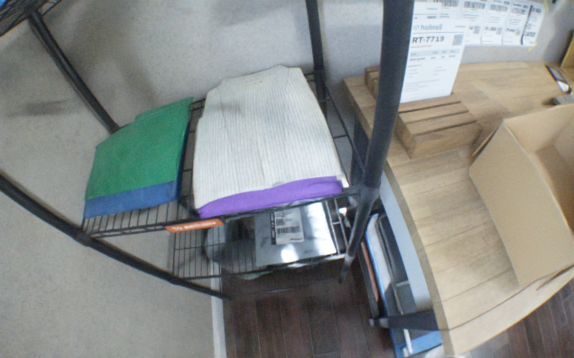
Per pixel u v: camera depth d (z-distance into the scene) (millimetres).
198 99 607
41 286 294
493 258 267
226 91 480
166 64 511
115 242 566
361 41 522
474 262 275
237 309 1098
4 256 233
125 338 463
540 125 268
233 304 1118
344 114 713
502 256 263
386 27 159
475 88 487
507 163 250
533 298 202
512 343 619
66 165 448
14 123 303
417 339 730
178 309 761
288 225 720
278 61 551
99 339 381
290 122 350
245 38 493
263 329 1017
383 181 641
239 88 483
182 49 489
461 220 320
